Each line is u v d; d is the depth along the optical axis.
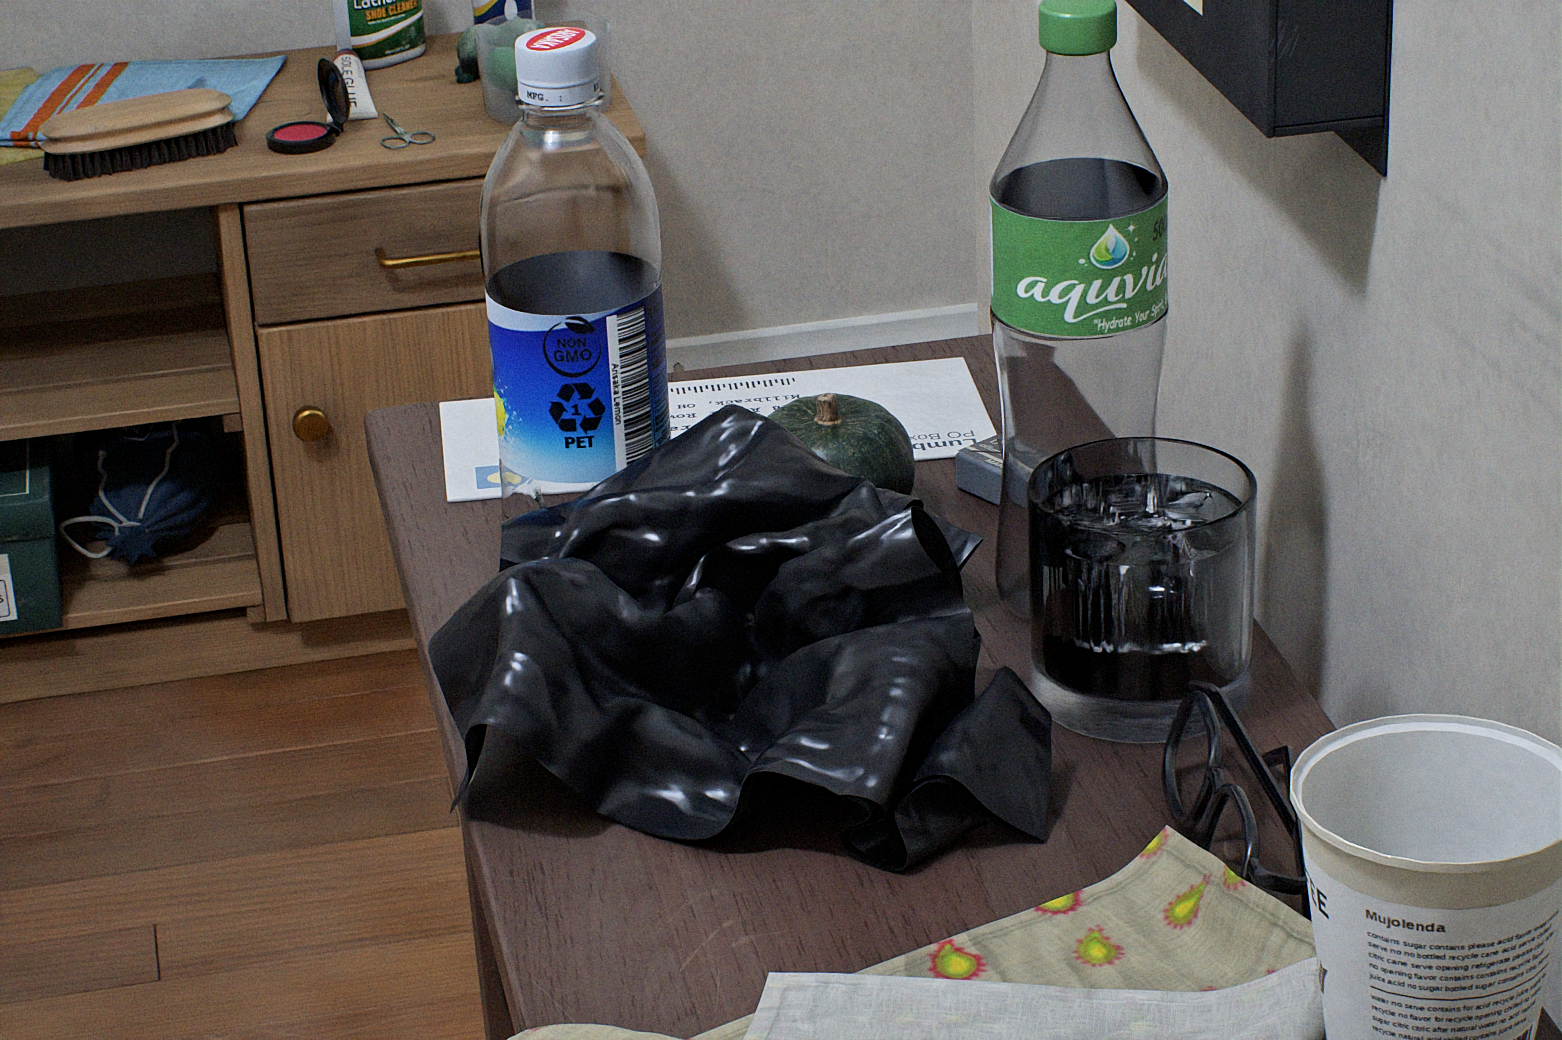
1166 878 1.177
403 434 1.555
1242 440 1.498
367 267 2.902
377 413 1.577
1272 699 1.301
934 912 1.178
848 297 3.416
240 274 2.899
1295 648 1.463
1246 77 1.281
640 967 1.155
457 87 3.033
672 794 1.244
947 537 1.371
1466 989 1.011
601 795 1.240
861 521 1.303
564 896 1.197
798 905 1.185
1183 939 1.151
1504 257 1.182
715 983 1.144
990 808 1.206
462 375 2.961
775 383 1.584
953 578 1.283
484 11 3.099
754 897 1.191
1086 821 1.227
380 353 2.937
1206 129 1.492
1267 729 1.281
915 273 3.420
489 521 1.470
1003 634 1.358
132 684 3.059
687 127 3.307
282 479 2.967
